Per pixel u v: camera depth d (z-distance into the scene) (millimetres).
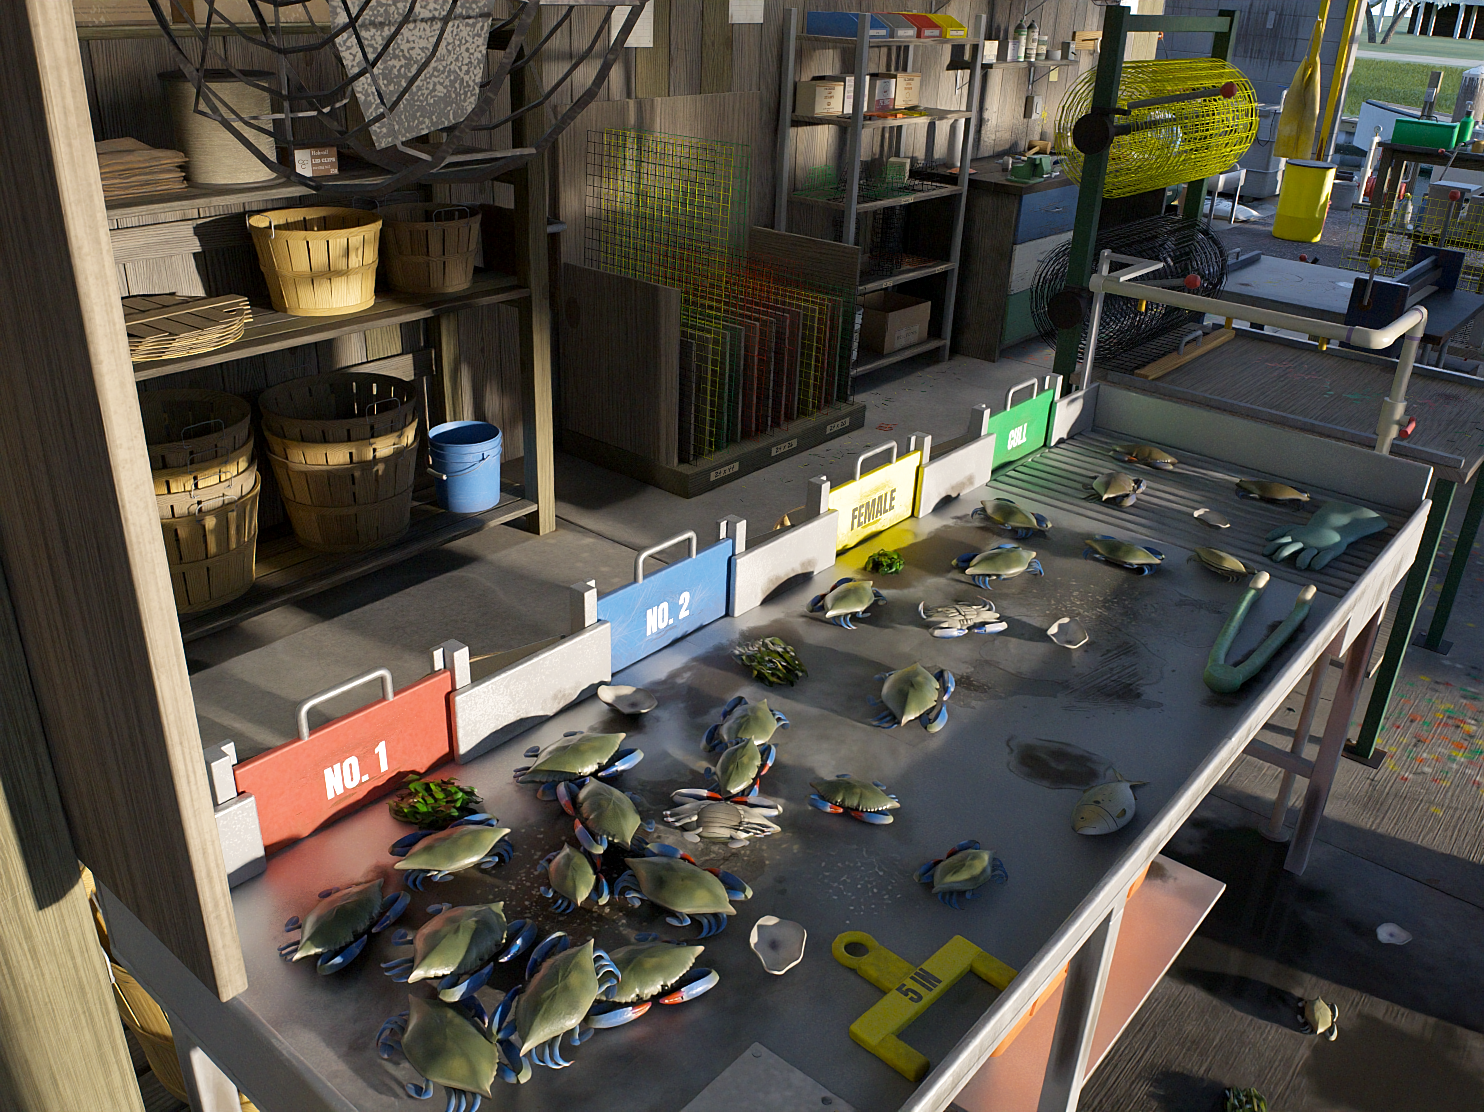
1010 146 6855
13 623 695
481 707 1484
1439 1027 2280
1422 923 2545
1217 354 3528
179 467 3081
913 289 6322
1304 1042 2243
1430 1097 2131
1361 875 2681
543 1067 1087
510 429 4598
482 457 3888
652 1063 1096
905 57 5727
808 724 1603
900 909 1292
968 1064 1091
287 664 3302
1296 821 2851
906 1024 1139
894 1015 1138
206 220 3396
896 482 2148
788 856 1363
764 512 4353
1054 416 2556
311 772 1333
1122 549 2067
